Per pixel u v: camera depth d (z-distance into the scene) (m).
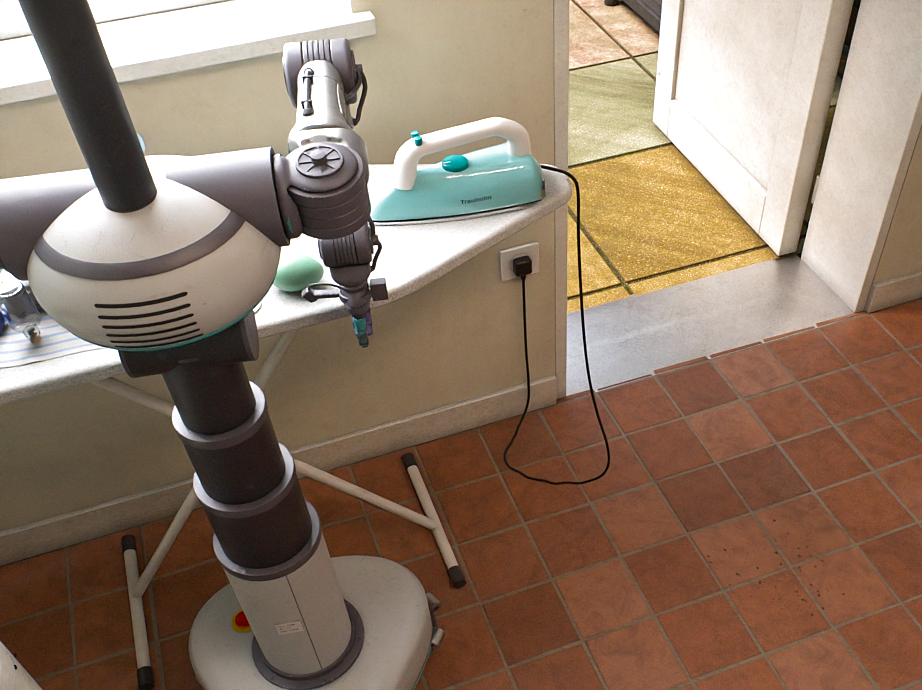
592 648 1.934
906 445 2.289
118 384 1.554
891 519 2.137
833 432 2.324
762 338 2.564
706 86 2.943
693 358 2.518
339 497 2.226
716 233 2.900
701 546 2.100
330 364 2.071
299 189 1.013
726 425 2.349
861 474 2.231
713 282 2.730
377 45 1.614
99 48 0.854
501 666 1.912
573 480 2.241
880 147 2.322
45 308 0.985
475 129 1.481
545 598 2.019
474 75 1.717
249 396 1.217
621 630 1.961
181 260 0.950
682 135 3.154
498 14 1.653
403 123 1.732
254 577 1.391
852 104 2.374
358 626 1.692
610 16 3.966
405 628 1.695
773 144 2.676
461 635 1.963
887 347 2.527
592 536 2.127
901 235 2.463
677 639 1.943
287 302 1.411
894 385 2.428
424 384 2.216
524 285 2.076
